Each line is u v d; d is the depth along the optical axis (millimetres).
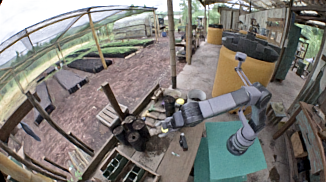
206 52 4133
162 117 855
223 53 1327
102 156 544
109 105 1717
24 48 1148
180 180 450
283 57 1702
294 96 1537
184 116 277
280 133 856
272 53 811
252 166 509
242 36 1062
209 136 814
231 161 596
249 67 1020
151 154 598
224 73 1384
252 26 3596
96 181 357
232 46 1106
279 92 1760
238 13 6009
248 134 519
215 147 722
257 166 493
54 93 2379
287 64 1710
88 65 3634
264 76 986
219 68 1510
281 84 2015
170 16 1341
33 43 1507
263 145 957
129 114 682
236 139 601
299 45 2239
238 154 597
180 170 502
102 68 3398
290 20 1039
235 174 504
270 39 2077
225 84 1419
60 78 2970
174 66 1861
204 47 4822
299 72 2287
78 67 3780
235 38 1111
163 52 4336
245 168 517
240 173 498
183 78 2499
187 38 2854
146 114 857
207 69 2831
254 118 424
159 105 971
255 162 526
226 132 818
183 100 966
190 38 2595
